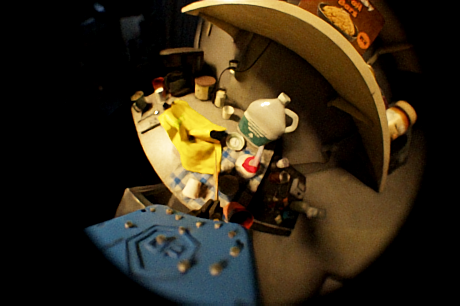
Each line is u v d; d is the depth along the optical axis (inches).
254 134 14.38
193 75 15.48
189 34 15.80
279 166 17.76
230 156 13.70
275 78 12.86
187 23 12.52
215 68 18.20
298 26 2.12
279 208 10.28
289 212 10.52
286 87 12.71
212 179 10.33
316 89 9.58
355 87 2.15
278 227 8.70
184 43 19.64
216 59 16.27
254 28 6.29
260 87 15.62
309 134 14.71
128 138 17.78
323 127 11.84
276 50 9.54
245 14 3.22
